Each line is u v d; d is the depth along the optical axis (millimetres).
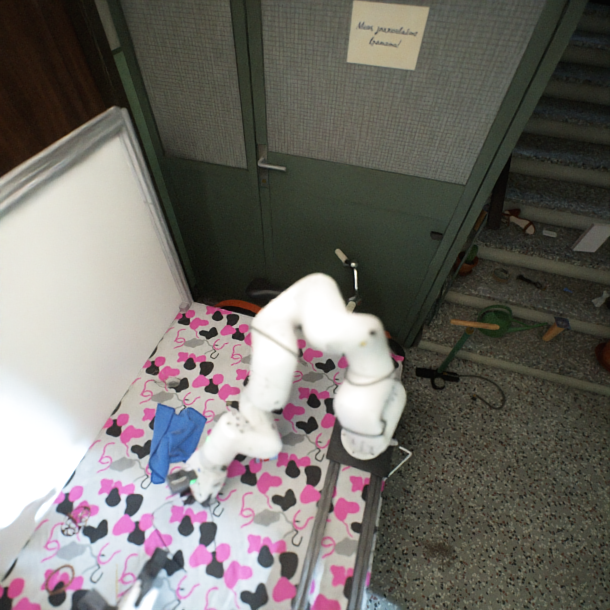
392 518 1545
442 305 2132
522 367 1959
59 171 665
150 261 1065
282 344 600
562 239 2109
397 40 993
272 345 604
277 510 914
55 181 694
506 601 1368
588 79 2280
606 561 1450
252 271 2006
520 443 1756
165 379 1144
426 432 1787
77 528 880
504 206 2209
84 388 925
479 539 1498
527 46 917
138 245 991
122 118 779
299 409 1088
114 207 865
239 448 730
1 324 661
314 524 869
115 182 847
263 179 1476
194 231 1889
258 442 737
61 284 771
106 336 958
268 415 800
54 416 847
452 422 1821
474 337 1989
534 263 2115
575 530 1521
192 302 1338
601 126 2209
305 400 1106
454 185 1258
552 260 2063
